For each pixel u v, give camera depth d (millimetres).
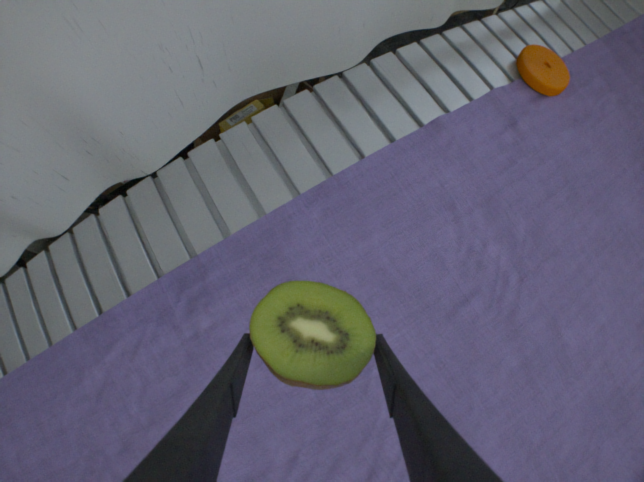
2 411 338
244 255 389
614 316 376
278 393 357
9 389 344
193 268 385
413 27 461
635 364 362
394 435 348
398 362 147
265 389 357
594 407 350
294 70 417
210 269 385
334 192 406
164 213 399
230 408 127
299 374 154
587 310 378
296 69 416
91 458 331
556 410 351
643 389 354
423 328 374
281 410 353
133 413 346
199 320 372
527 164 420
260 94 1210
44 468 325
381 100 436
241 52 353
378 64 450
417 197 406
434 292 382
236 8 291
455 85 459
